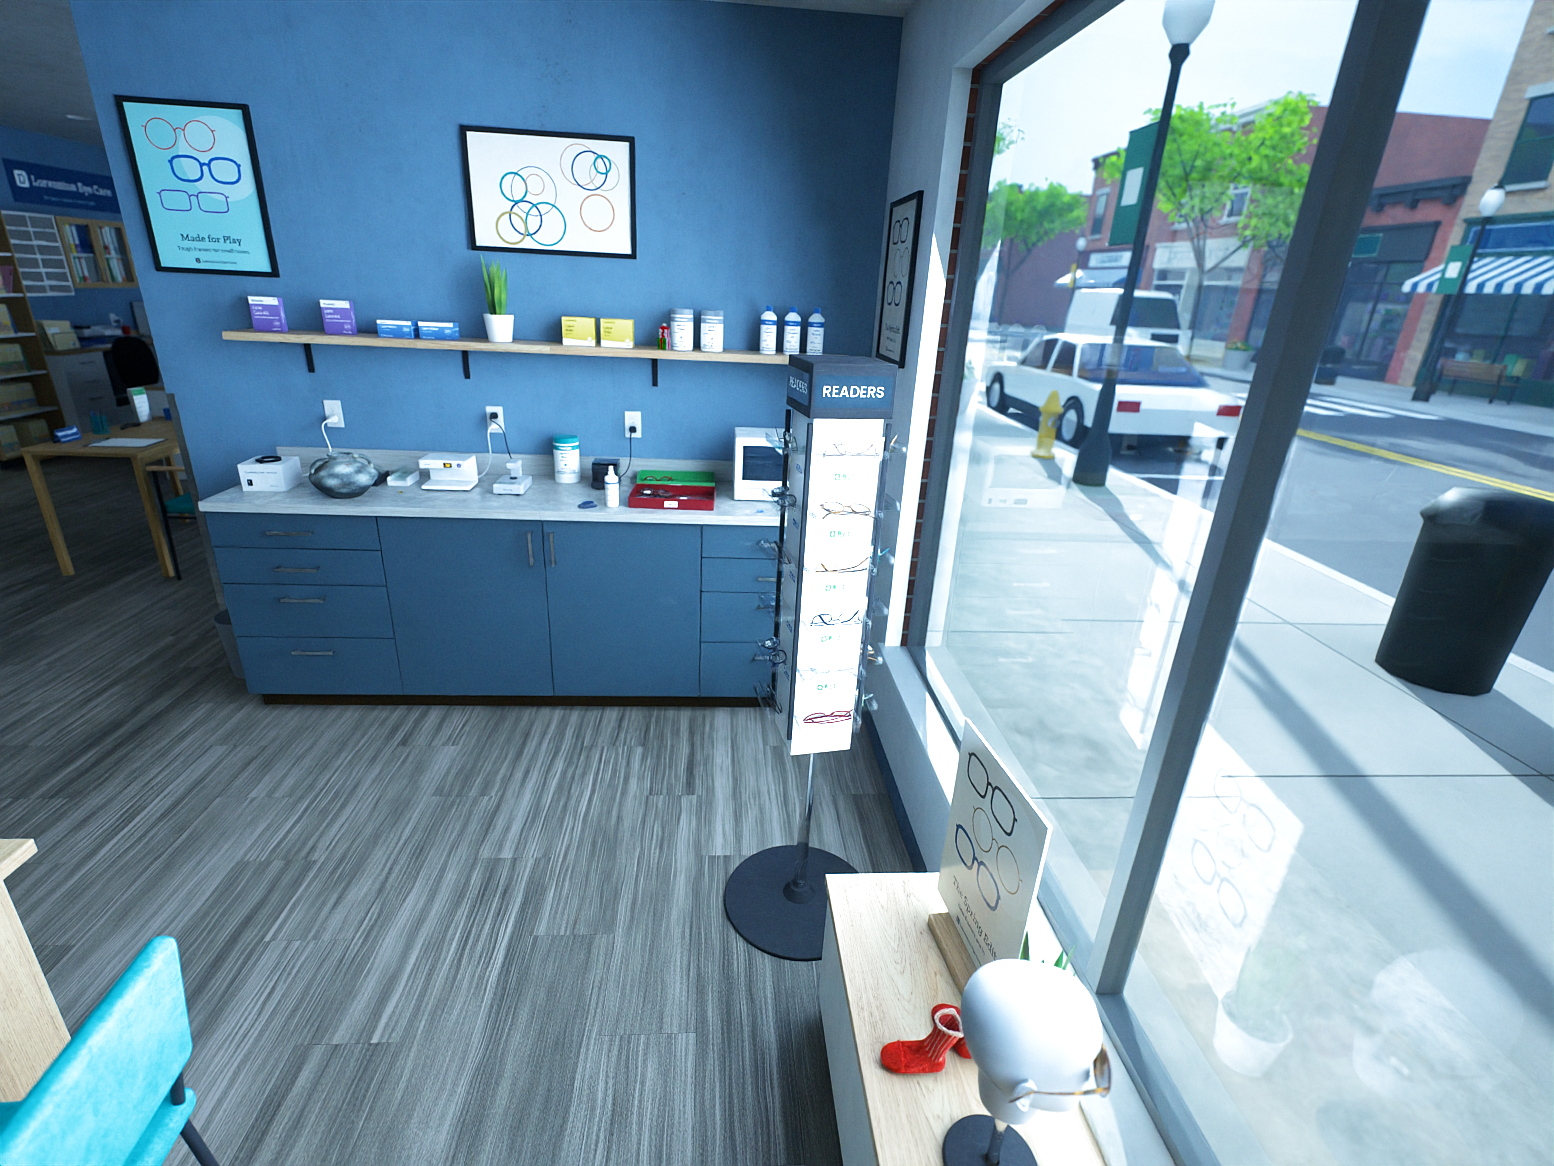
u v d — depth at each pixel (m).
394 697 3.208
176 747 2.873
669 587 3.033
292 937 2.095
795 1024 1.923
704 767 2.920
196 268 2.961
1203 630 1.181
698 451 3.396
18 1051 1.402
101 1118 0.994
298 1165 1.569
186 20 2.682
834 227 3.087
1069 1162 1.220
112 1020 1.000
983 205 2.324
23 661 3.411
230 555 2.856
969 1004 1.069
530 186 2.944
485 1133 1.645
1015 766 3.028
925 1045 1.345
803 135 2.955
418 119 2.844
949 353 2.485
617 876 2.367
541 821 2.587
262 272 2.983
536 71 2.813
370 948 2.074
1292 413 1.057
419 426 3.268
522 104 2.850
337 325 2.983
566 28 2.770
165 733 2.954
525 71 2.811
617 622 3.075
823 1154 1.638
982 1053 1.047
